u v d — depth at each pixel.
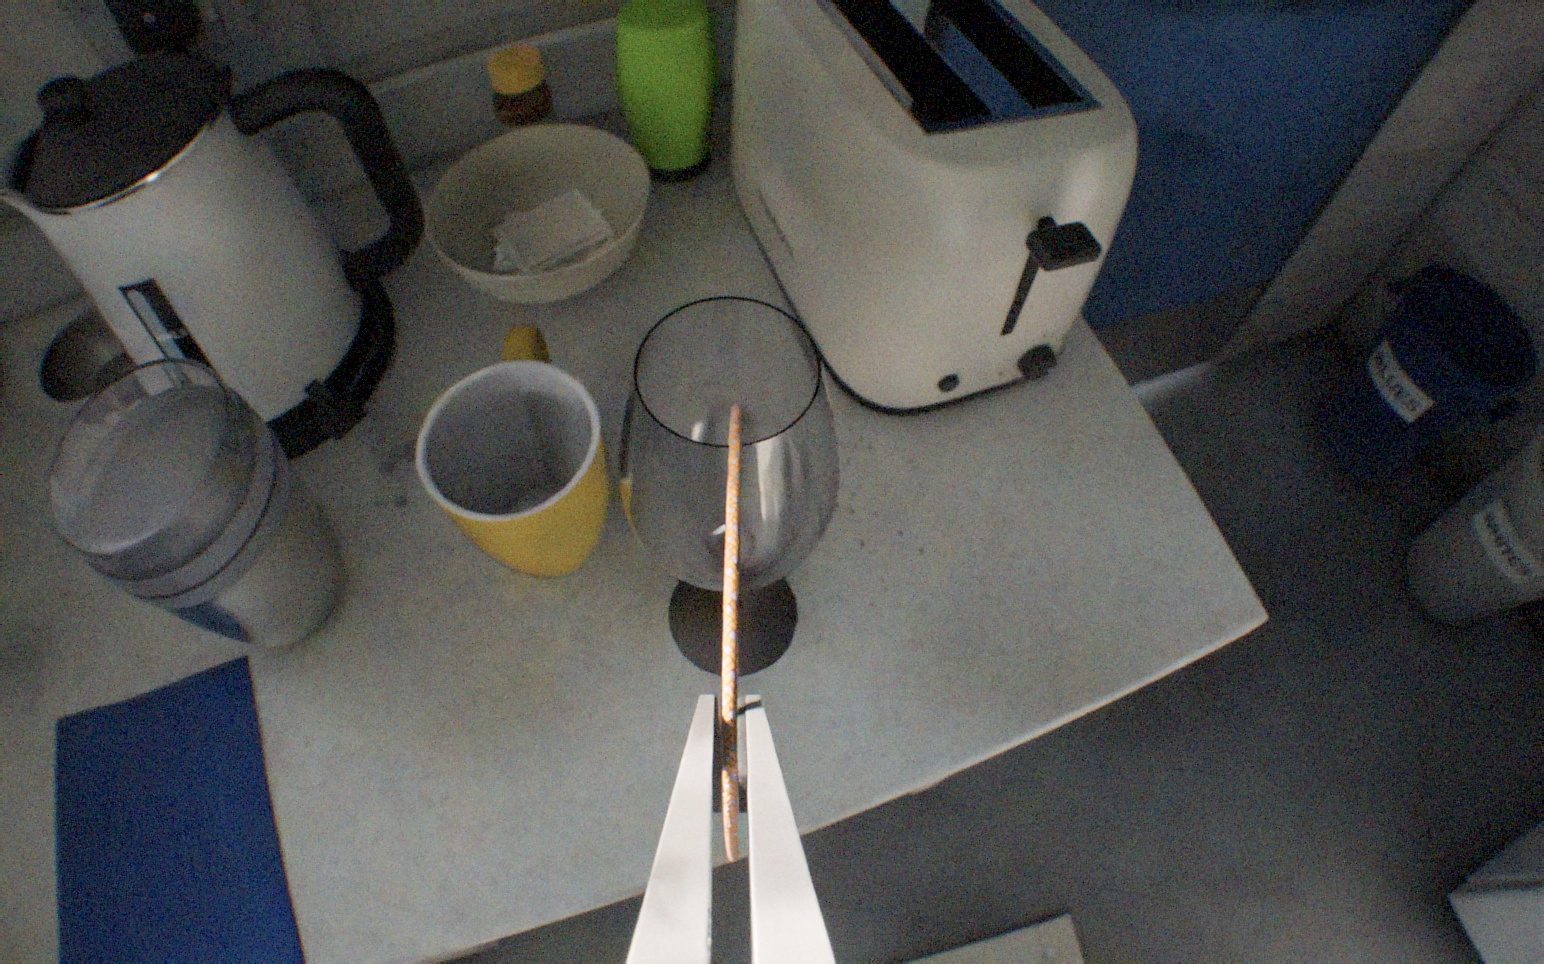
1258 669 1.384
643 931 0.129
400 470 0.491
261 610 0.368
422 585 0.459
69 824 0.377
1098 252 0.376
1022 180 0.366
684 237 0.583
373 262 0.484
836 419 0.518
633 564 0.470
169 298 0.370
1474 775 1.292
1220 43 0.829
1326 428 1.580
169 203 0.336
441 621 0.450
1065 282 0.441
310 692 0.427
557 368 0.399
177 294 0.371
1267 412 1.640
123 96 0.332
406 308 0.548
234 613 0.356
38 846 0.374
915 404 0.501
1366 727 1.335
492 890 0.387
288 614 0.390
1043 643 0.457
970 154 0.361
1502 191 1.238
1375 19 0.861
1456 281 1.323
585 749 0.423
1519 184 1.205
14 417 0.501
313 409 0.485
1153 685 1.368
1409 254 1.480
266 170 0.390
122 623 0.437
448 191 0.528
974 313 0.435
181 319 0.383
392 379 0.521
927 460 0.507
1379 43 0.906
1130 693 1.361
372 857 0.390
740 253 0.577
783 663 0.448
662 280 0.564
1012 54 0.425
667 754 0.424
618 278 0.563
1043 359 0.485
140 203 0.325
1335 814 1.264
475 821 0.403
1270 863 1.228
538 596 0.459
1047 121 0.376
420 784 0.409
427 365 0.527
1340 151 1.116
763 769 0.177
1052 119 0.377
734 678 0.200
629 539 0.477
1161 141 0.964
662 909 0.135
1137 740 1.325
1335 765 1.304
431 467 0.382
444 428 0.398
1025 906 1.202
